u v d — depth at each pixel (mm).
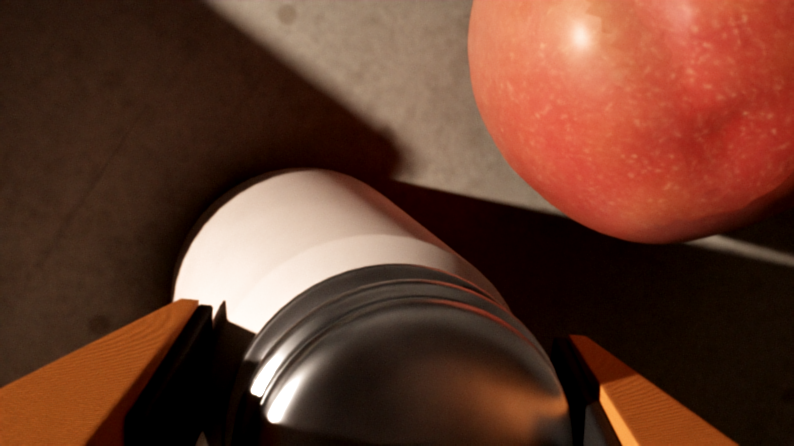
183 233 187
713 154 140
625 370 103
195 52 184
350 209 132
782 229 222
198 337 105
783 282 224
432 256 113
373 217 126
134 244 185
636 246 213
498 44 152
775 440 229
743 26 131
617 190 146
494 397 89
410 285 94
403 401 87
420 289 94
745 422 226
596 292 212
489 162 202
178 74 184
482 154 201
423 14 195
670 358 219
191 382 104
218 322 113
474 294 96
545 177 156
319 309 92
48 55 177
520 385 90
